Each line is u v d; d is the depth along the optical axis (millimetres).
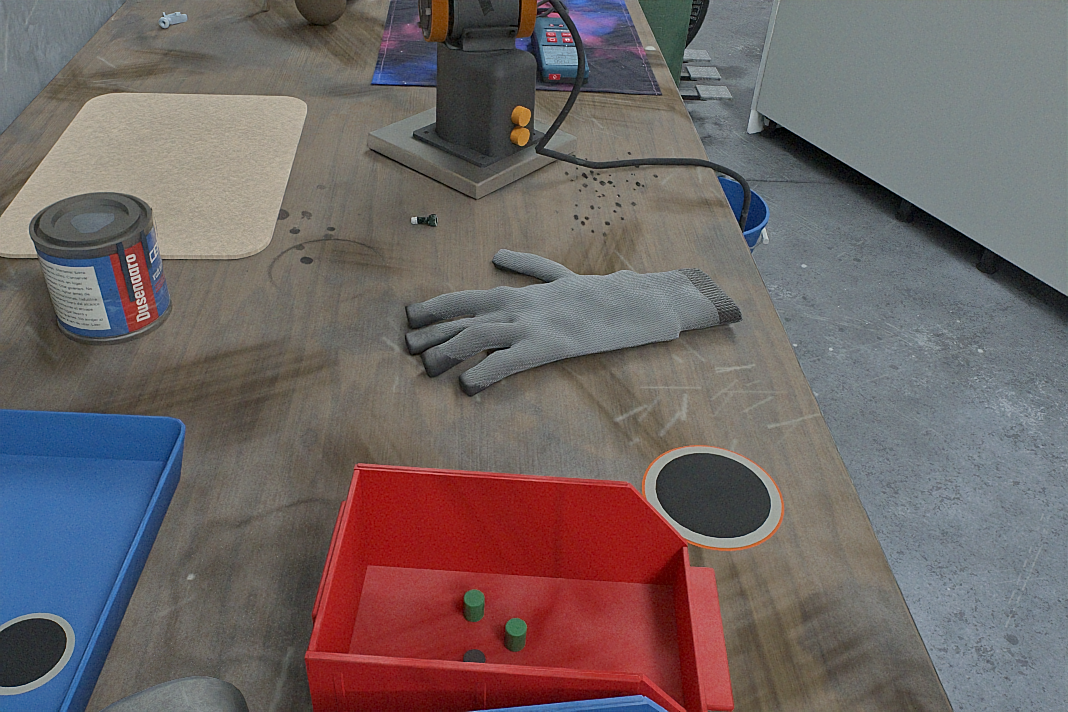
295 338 630
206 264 694
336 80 987
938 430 1900
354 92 964
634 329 635
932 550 1641
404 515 452
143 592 460
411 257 719
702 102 3194
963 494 1757
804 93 2762
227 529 495
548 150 819
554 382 609
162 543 485
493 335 606
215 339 624
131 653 433
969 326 2208
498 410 584
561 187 825
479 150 822
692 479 541
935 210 2461
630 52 1103
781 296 2261
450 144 833
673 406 597
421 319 636
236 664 432
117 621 433
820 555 506
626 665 440
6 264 679
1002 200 2278
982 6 2187
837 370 2040
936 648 1477
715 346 651
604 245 751
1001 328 2209
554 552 466
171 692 344
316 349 622
